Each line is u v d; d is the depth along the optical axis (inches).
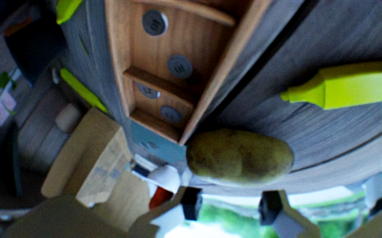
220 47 2.41
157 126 5.56
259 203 2.59
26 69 2.34
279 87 2.73
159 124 5.63
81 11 2.59
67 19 2.74
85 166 7.80
